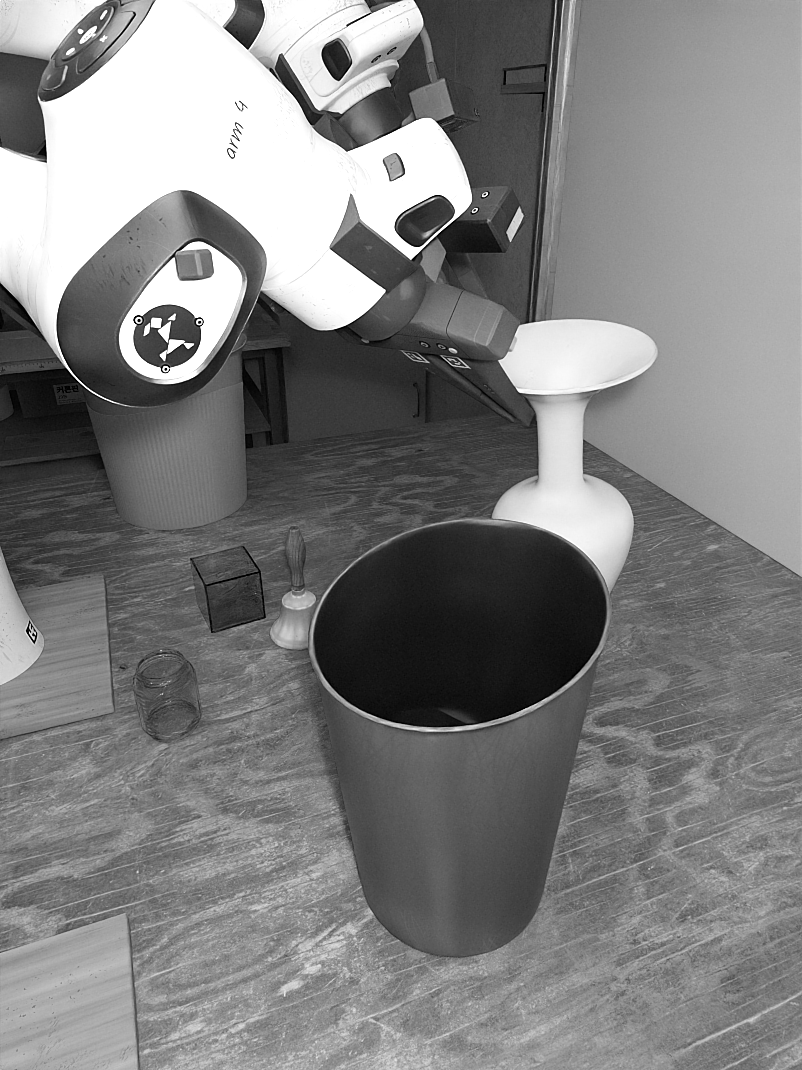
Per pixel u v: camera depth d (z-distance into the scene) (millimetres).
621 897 659
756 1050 551
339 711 462
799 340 1047
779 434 1108
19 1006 564
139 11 305
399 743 441
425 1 2391
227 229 349
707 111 1127
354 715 447
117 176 325
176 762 797
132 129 316
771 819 732
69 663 919
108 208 330
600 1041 556
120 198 330
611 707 871
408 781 464
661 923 638
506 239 451
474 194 457
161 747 816
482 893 551
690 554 1175
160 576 1119
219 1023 567
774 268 1065
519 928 619
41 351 2172
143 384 366
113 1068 528
